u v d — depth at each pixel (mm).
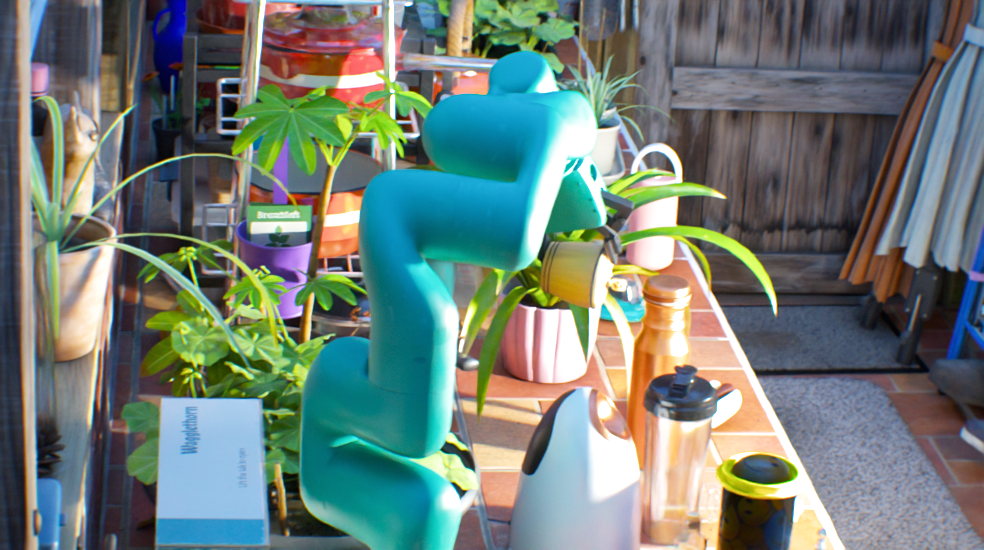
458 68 3003
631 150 4439
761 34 5276
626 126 5229
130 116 4014
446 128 2368
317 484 2392
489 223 2276
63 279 2435
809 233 5461
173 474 2303
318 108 2751
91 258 2441
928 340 5291
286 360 2769
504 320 3210
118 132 3220
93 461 2764
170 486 2278
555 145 2348
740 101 5301
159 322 2863
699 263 5431
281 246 3005
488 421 3276
